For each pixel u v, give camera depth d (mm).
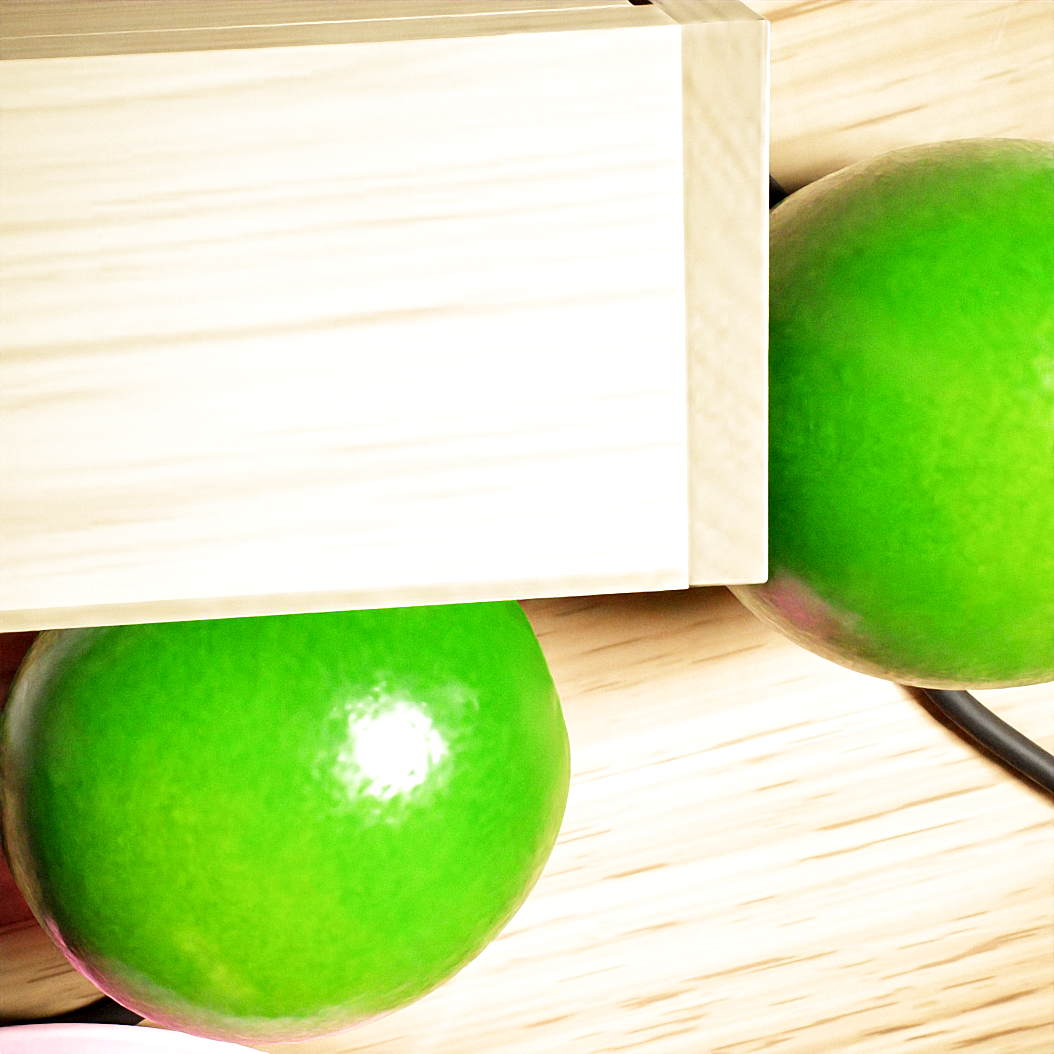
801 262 255
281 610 146
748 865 334
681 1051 348
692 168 135
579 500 143
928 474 247
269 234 135
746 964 342
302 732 261
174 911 263
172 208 134
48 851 268
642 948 340
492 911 276
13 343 137
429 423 141
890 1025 348
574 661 319
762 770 328
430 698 266
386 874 264
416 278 137
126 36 133
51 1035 326
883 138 289
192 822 261
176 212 134
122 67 131
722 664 320
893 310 247
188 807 261
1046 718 326
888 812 332
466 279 137
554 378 140
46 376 138
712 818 331
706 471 143
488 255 136
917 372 246
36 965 335
